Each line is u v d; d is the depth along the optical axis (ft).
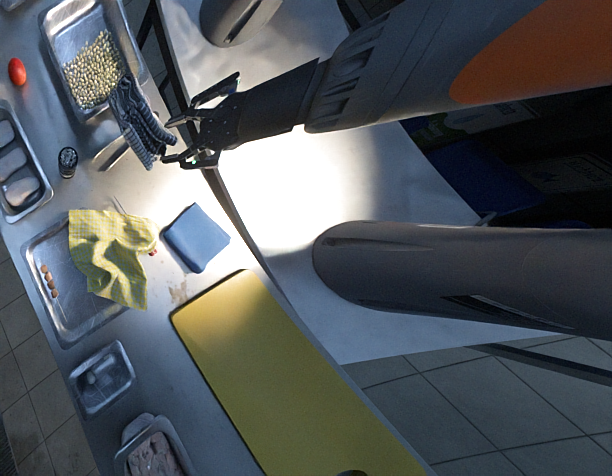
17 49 1.869
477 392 4.416
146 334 1.677
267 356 1.644
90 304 1.687
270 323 1.663
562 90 0.696
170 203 1.772
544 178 3.619
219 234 1.710
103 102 1.837
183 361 1.666
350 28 4.210
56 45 1.874
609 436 4.410
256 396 1.621
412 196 2.110
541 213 3.972
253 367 1.636
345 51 0.792
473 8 0.673
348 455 1.610
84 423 1.618
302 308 2.022
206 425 1.635
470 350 4.464
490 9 0.663
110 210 1.760
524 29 0.648
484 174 3.495
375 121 0.808
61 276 1.703
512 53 0.662
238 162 2.130
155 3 2.322
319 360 1.650
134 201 1.770
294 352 1.650
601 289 1.456
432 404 4.386
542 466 4.359
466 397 4.406
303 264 2.054
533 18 0.642
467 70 0.689
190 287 1.714
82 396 1.470
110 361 1.647
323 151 2.141
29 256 1.676
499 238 1.632
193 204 1.734
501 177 3.492
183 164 1.199
